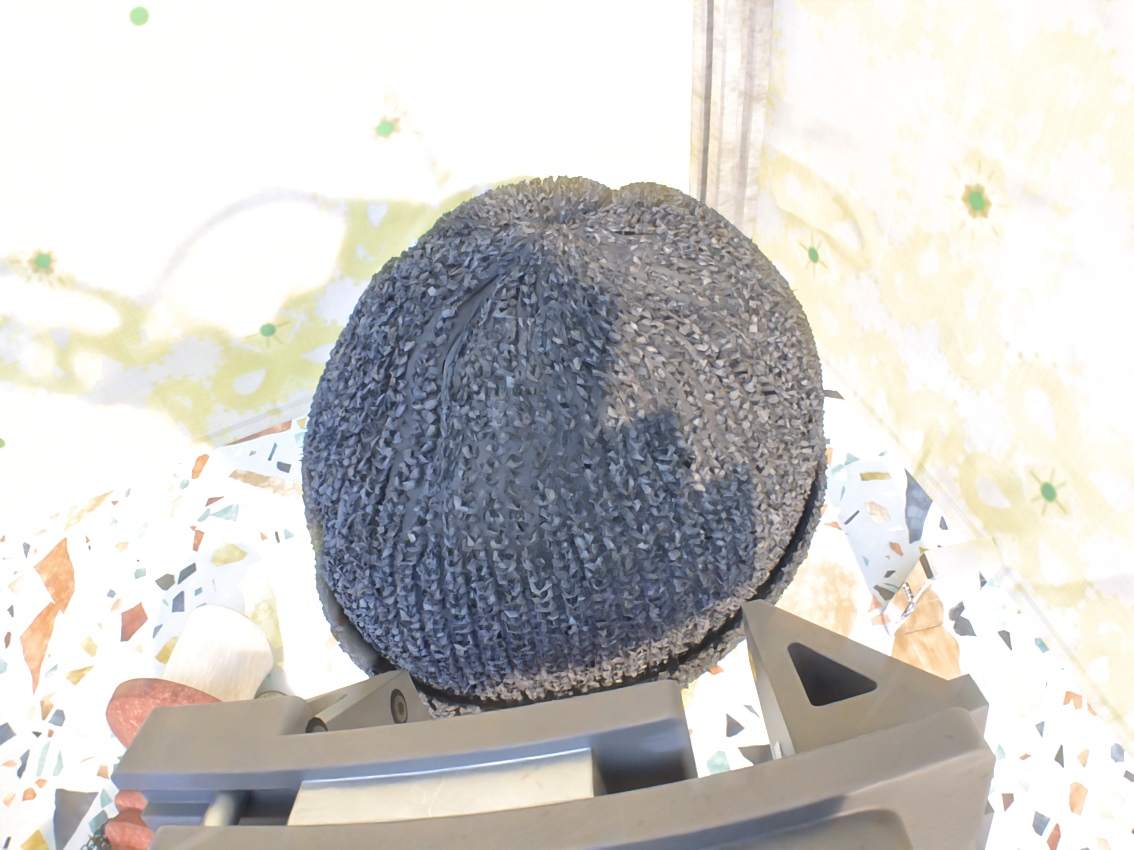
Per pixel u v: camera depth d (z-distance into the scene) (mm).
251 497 361
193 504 360
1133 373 193
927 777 62
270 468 374
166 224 285
